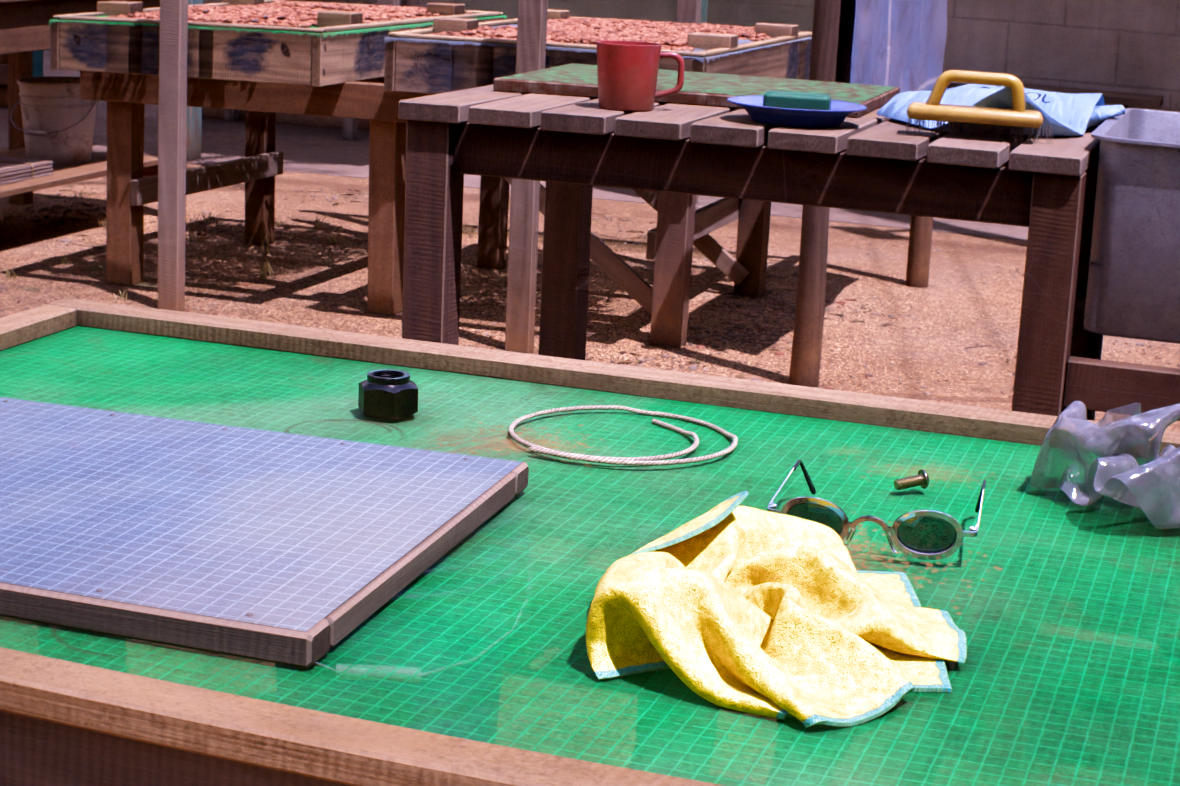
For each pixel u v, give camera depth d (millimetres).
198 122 8109
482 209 5955
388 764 881
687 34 5237
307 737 896
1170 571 1245
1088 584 1215
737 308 5558
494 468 1332
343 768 889
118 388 1582
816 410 1583
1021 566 1245
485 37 4949
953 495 1392
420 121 2684
